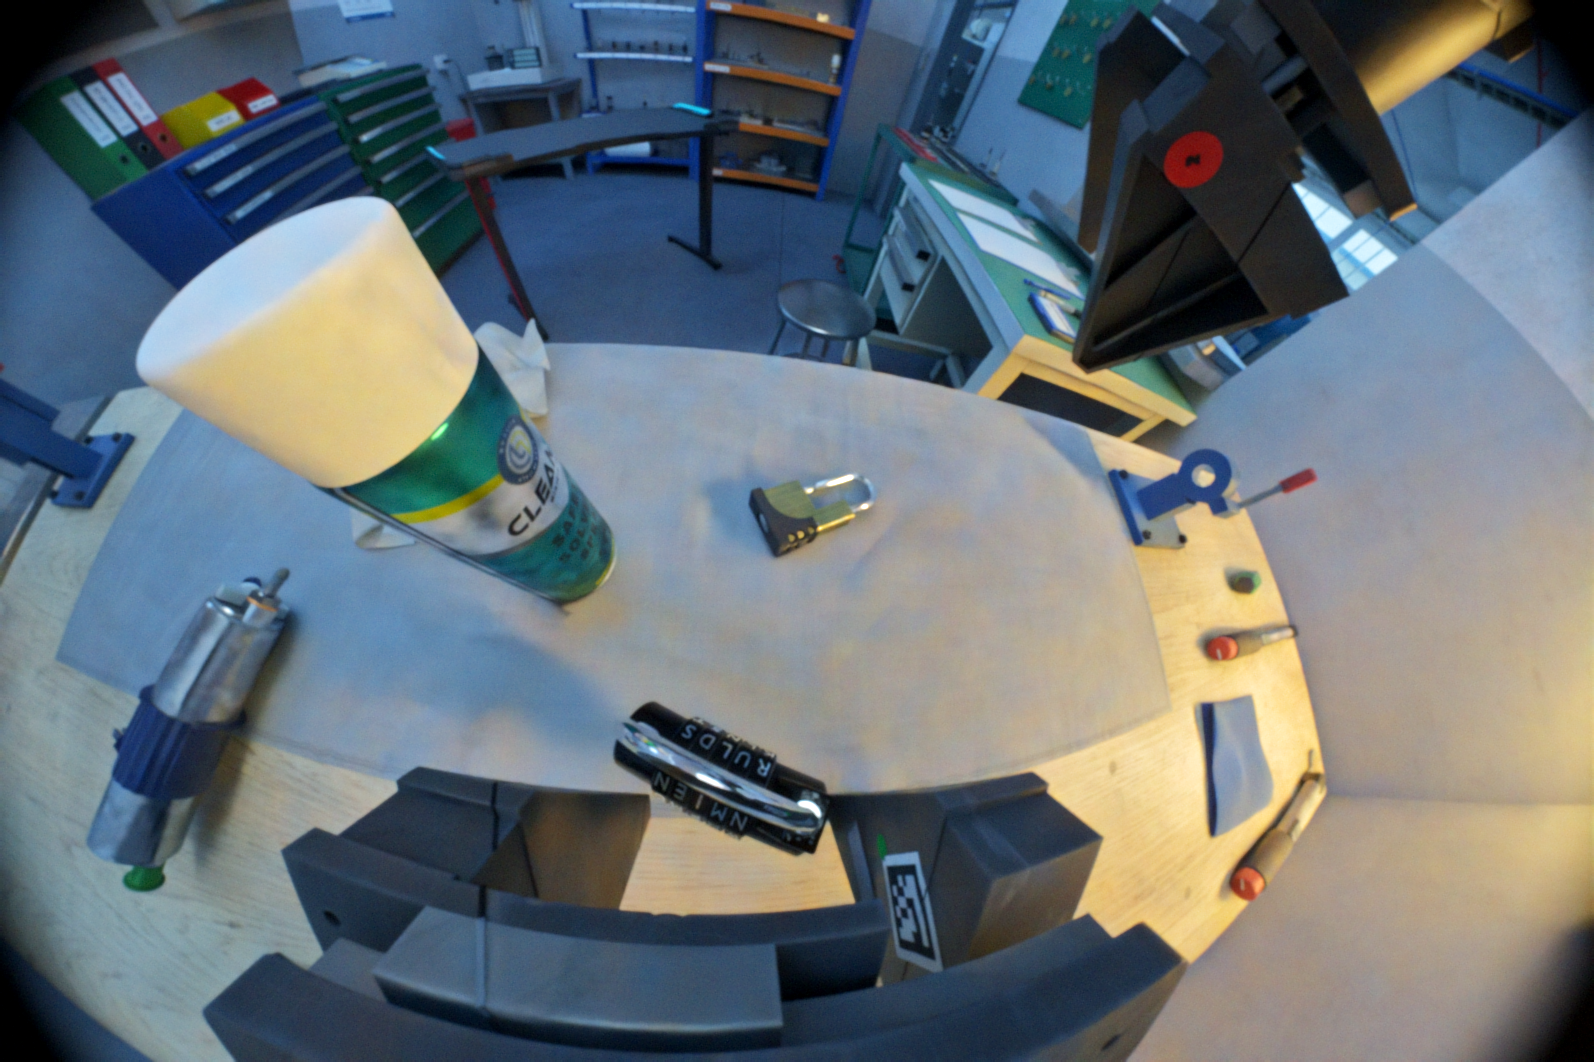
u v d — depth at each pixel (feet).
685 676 0.606
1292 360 1.170
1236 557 1.250
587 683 0.561
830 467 0.843
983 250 1.795
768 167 7.426
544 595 0.520
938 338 3.187
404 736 0.432
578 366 0.808
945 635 0.743
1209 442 1.766
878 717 0.643
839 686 0.657
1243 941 0.474
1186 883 0.588
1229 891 0.587
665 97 5.919
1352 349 0.847
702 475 0.768
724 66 4.761
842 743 0.601
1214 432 1.724
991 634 0.768
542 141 2.443
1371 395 0.799
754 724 0.599
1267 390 1.345
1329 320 0.925
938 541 0.833
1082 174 2.378
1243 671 0.960
